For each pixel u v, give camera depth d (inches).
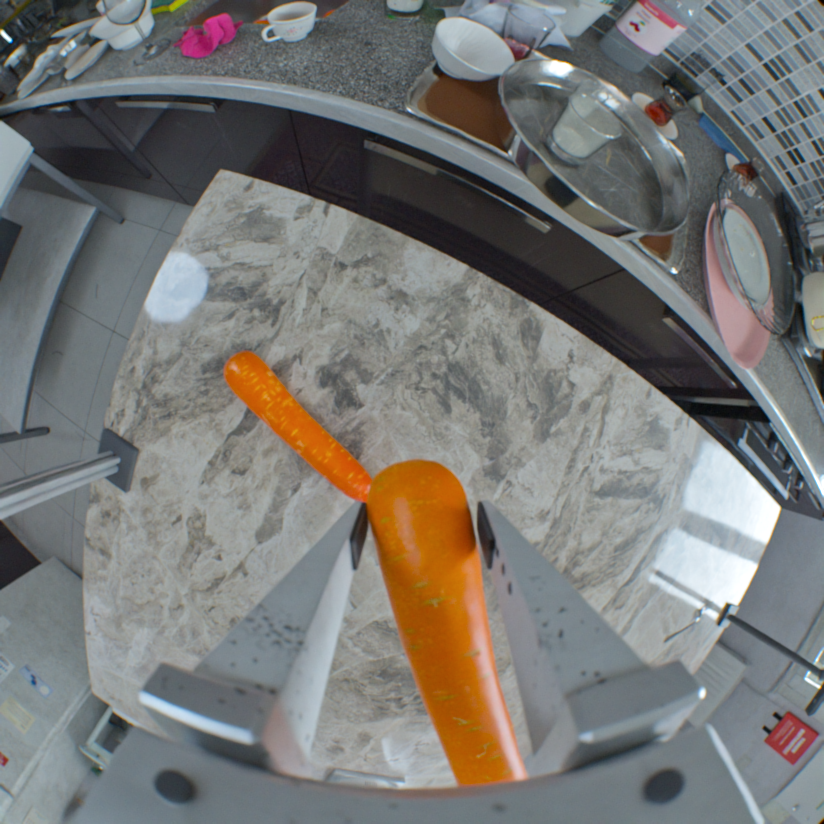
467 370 15.55
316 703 2.56
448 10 12.05
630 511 17.23
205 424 14.36
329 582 3.55
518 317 15.67
